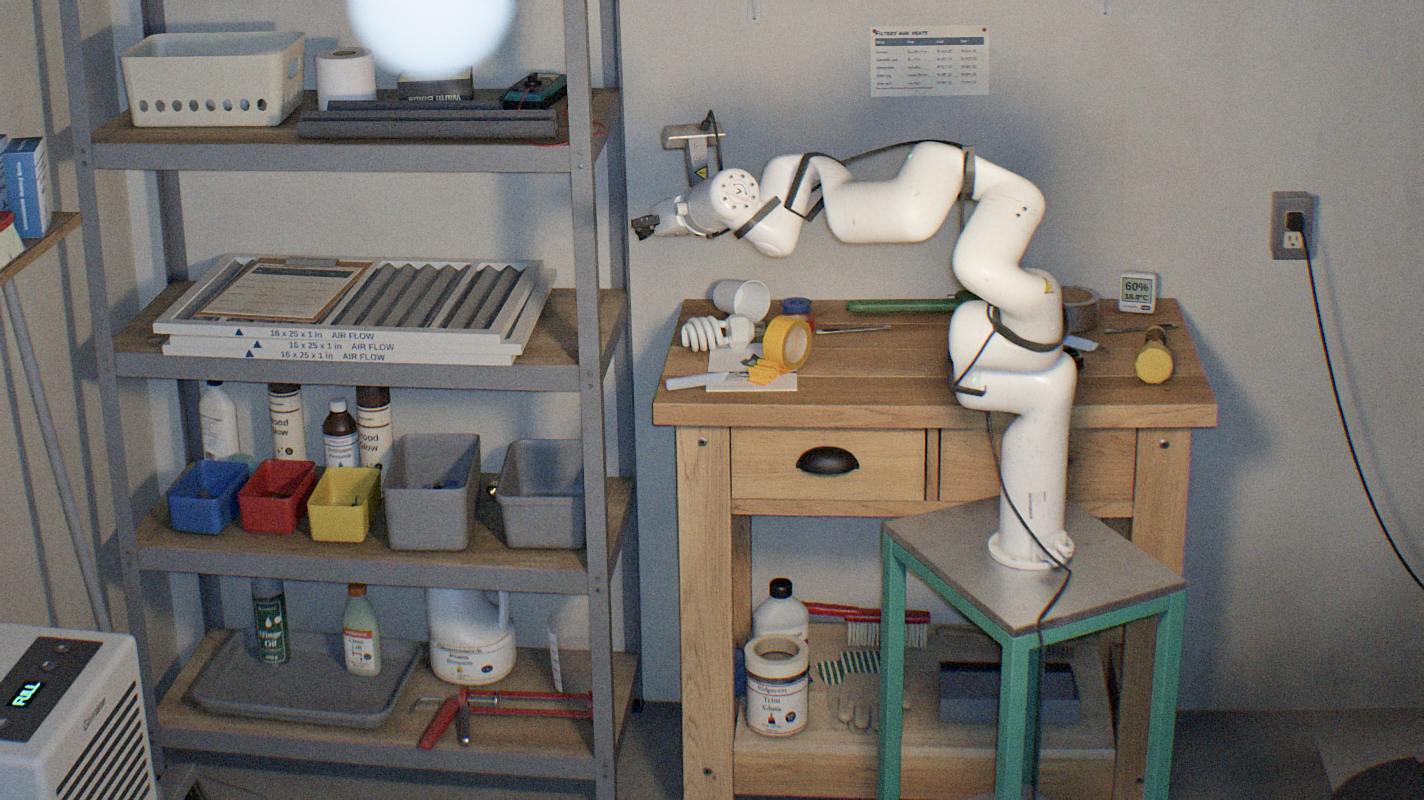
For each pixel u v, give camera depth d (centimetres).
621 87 354.0
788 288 358.0
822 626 366.7
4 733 269.2
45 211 300.8
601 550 331.7
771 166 278.5
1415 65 326.1
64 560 346.7
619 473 371.0
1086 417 299.2
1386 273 334.2
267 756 368.3
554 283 367.2
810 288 357.2
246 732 355.4
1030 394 266.7
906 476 312.3
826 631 364.7
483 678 367.6
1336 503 344.3
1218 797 328.9
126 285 379.9
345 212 373.1
